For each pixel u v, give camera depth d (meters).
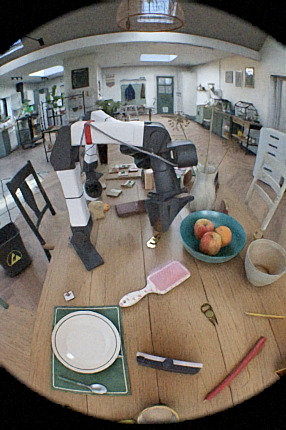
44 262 1.565
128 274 0.623
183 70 7.426
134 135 0.441
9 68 2.314
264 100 3.138
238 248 0.632
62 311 0.488
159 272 0.593
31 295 1.261
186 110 7.630
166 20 2.220
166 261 0.666
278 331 0.389
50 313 0.481
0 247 1.184
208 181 0.780
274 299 0.488
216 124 5.063
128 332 0.453
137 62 6.276
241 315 0.467
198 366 0.299
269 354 0.335
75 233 0.616
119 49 3.779
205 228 0.661
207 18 1.978
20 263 1.422
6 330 0.607
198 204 0.832
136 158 0.868
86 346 0.398
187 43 2.576
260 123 3.544
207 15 1.897
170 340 0.430
